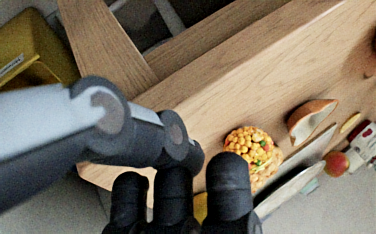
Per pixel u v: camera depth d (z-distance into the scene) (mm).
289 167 393
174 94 162
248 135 194
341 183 736
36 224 553
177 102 158
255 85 180
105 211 931
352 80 281
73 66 759
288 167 389
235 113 195
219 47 171
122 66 222
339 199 715
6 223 467
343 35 193
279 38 160
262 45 161
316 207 727
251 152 190
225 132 209
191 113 166
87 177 161
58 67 601
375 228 636
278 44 160
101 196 968
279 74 186
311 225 706
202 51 230
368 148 469
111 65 227
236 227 72
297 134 272
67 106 52
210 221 79
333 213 701
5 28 650
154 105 163
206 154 221
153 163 90
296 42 167
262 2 240
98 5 295
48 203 650
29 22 613
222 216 76
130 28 919
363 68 274
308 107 232
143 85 202
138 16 899
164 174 94
